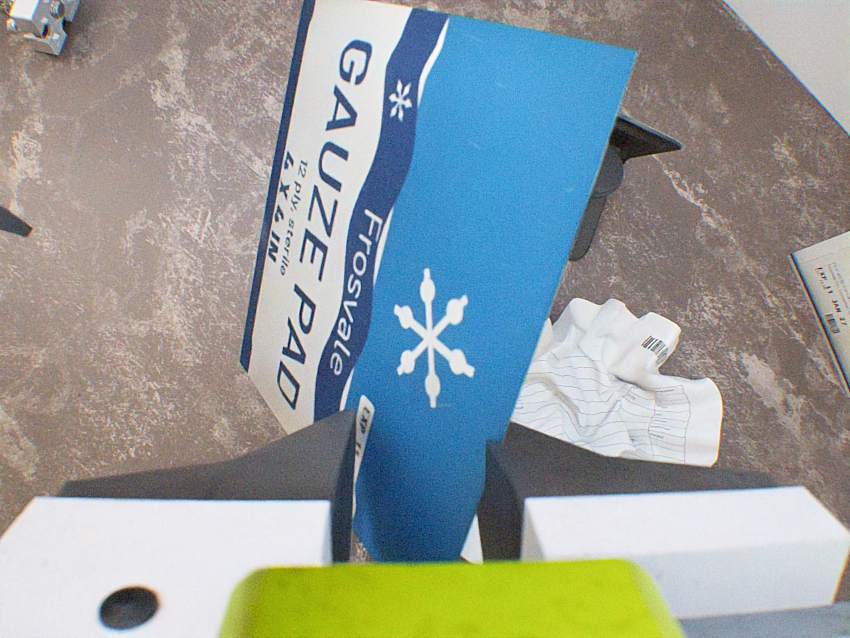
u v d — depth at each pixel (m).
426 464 0.124
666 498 0.080
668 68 0.469
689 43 0.475
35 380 0.385
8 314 0.389
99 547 0.070
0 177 0.401
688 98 0.467
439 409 0.120
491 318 0.109
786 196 0.464
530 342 0.104
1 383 0.382
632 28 0.471
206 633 0.059
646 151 0.359
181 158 0.417
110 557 0.068
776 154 0.469
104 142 0.413
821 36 0.440
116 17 0.427
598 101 0.091
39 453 0.379
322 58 0.156
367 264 0.140
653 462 0.096
